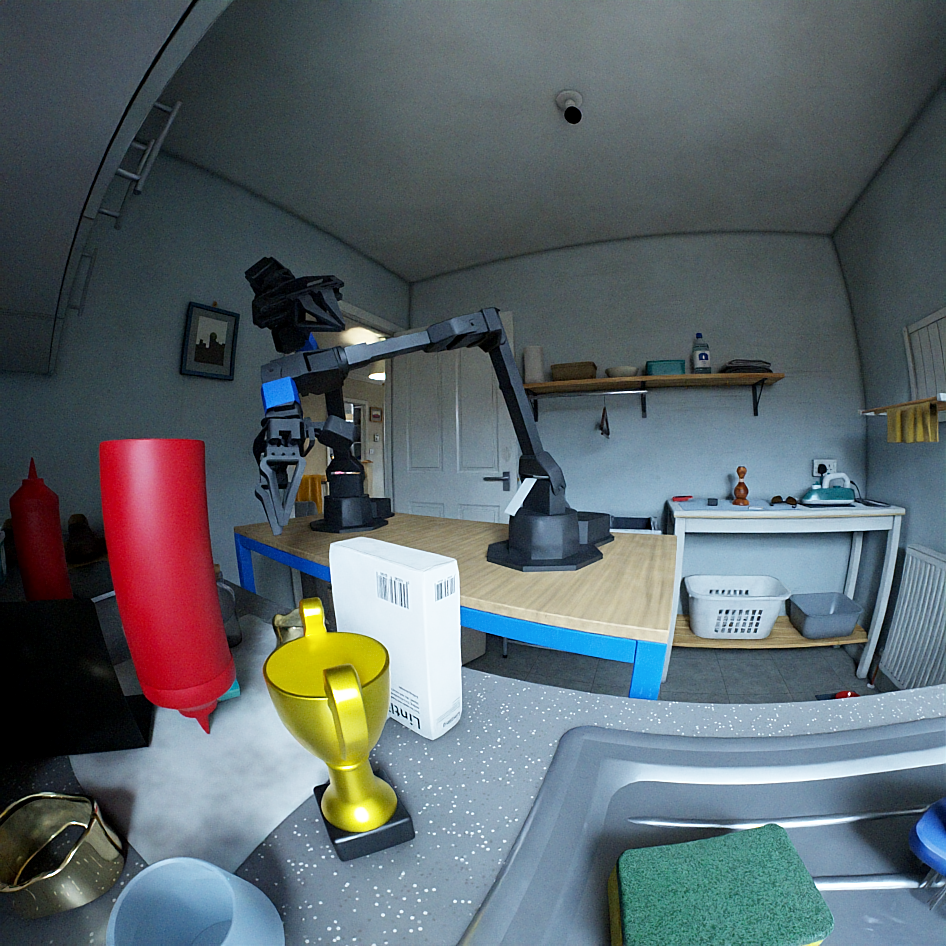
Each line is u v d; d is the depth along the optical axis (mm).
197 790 139
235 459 1349
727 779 153
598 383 1758
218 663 196
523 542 596
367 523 918
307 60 625
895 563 944
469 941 73
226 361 1278
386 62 698
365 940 70
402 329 2397
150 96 118
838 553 1346
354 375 5341
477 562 604
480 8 505
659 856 95
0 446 502
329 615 2328
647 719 238
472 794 180
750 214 1320
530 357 1943
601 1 438
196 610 186
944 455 659
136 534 159
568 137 1073
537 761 209
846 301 1245
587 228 1749
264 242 1374
